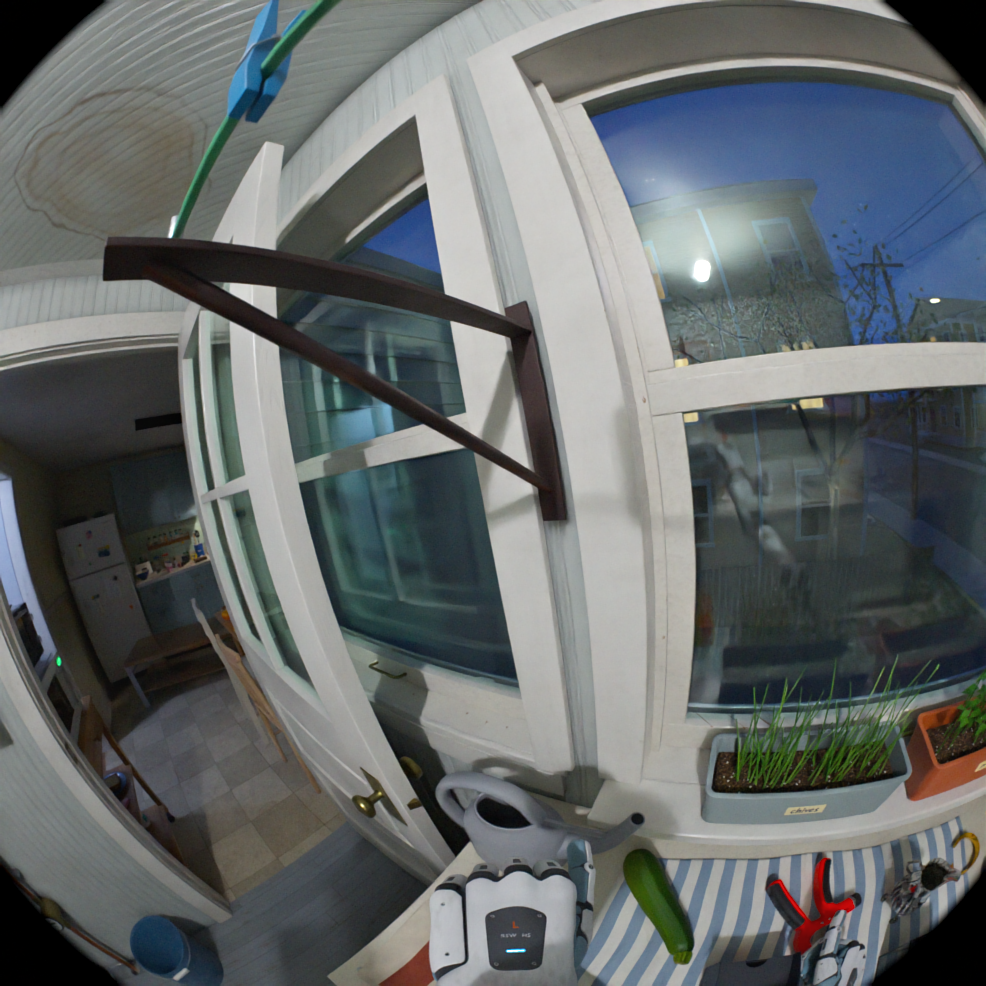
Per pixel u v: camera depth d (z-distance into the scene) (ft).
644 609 0.997
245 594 1.986
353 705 1.304
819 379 0.769
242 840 2.578
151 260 0.225
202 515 2.470
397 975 0.407
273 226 1.084
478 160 0.987
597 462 0.994
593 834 0.930
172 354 3.936
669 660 1.228
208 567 9.821
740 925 0.372
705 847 0.867
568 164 0.965
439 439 1.623
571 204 0.840
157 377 4.395
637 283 1.118
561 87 0.916
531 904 0.301
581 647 1.198
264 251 0.338
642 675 1.036
